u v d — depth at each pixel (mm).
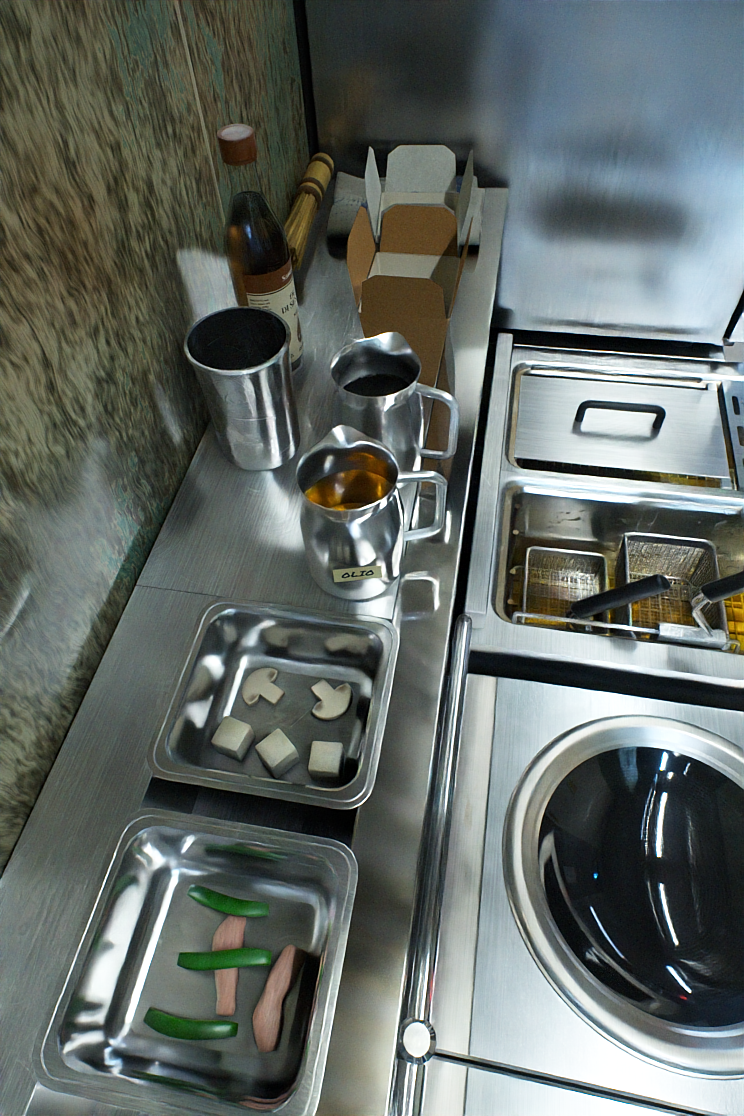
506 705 881
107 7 505
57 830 503
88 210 509
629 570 1099
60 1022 433
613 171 990
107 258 539
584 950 735
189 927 518
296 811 618
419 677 563
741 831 809
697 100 907
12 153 427
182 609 609
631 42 871
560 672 905
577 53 889
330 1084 412
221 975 491
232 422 648
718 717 862
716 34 851
